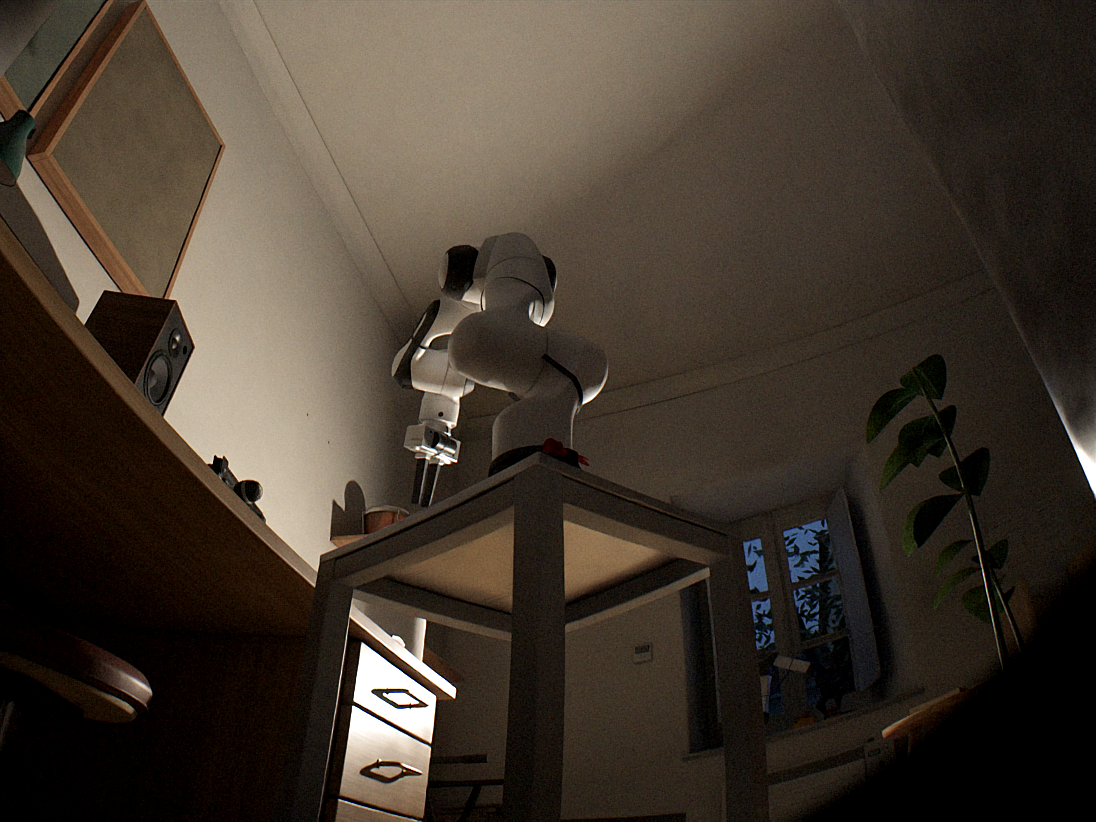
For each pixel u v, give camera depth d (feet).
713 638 8.889
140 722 3.271
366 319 11.718
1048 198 0.625
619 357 12.922
